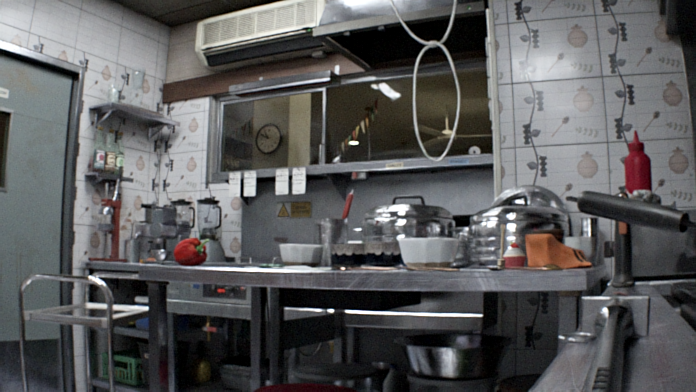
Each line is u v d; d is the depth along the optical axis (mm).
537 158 2404
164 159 4221
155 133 4109
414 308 2556
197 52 3890
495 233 1895
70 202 3462
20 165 3193
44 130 3364
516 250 1703
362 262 1861
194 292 3071
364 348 3414
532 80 2444
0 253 3027
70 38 3480
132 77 3997
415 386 3257
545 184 2379
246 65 3946
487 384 2960
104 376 3466
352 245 1851
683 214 464
